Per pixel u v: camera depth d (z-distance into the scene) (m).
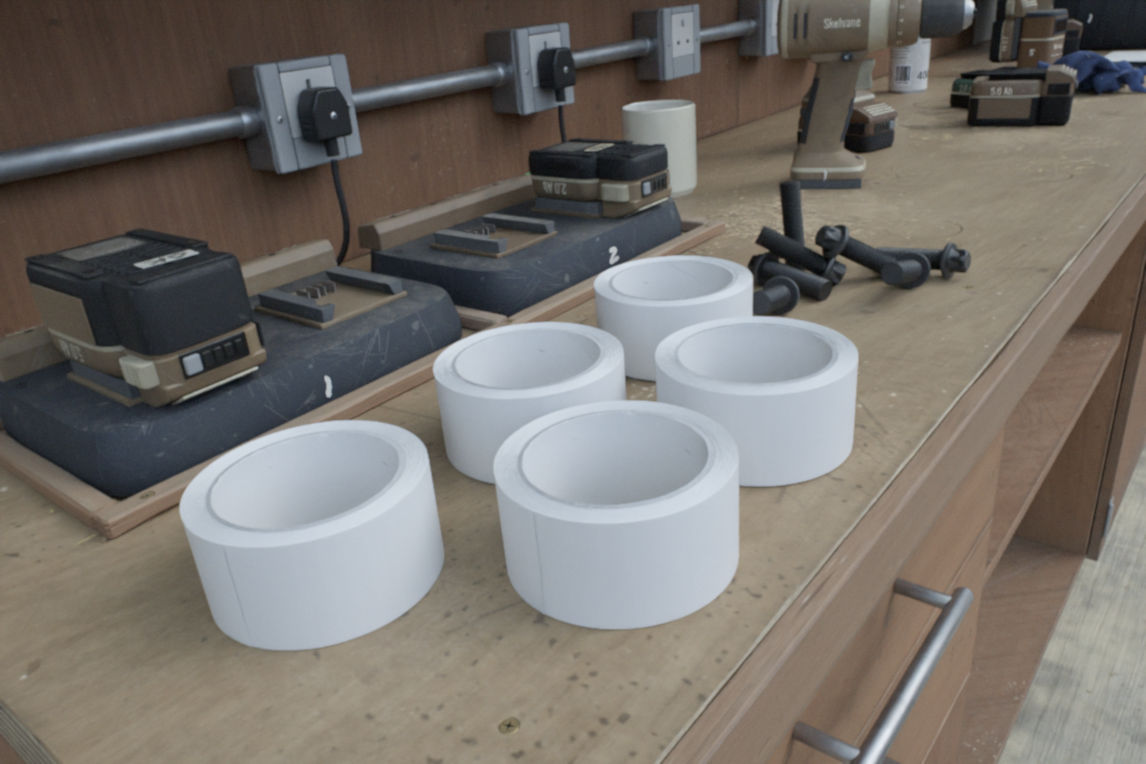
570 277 0.678
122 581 0.388
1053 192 0.858
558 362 0.498
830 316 0.608
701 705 0.296
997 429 0.523
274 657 0.335
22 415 0.492
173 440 0.453
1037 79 1.153
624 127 0.960
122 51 0.640
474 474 0.442
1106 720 1.379
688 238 0.775
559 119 0.937
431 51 0.862
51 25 0.601
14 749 0.352
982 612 1.454
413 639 0.338
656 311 0.512
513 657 0.324
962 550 0.624
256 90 0.689
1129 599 1.624
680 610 0.335
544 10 0.973
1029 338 0.548
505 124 0.962
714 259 0.584
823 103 0.926
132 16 0.640
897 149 1.106
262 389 0.488
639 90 1.141
